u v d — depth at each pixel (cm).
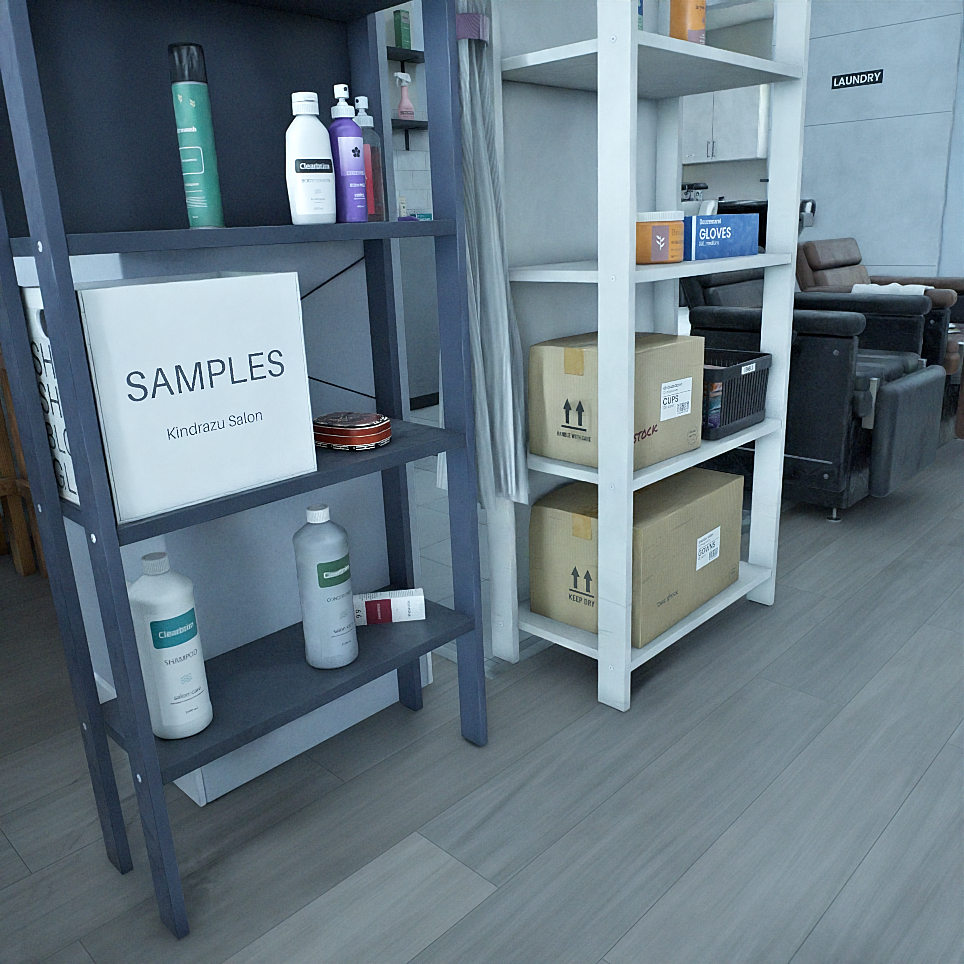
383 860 125.0
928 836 124.8
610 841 127.0
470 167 137.8
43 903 119.0
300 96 107.8
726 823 129.6
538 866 122.6
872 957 104.8
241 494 106.9
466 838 128.9
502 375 146.9
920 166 415.9
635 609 161.4
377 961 107.6
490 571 176.9
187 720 111.6
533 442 166.4
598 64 130.7
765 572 195.7
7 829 134.6
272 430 109.8
